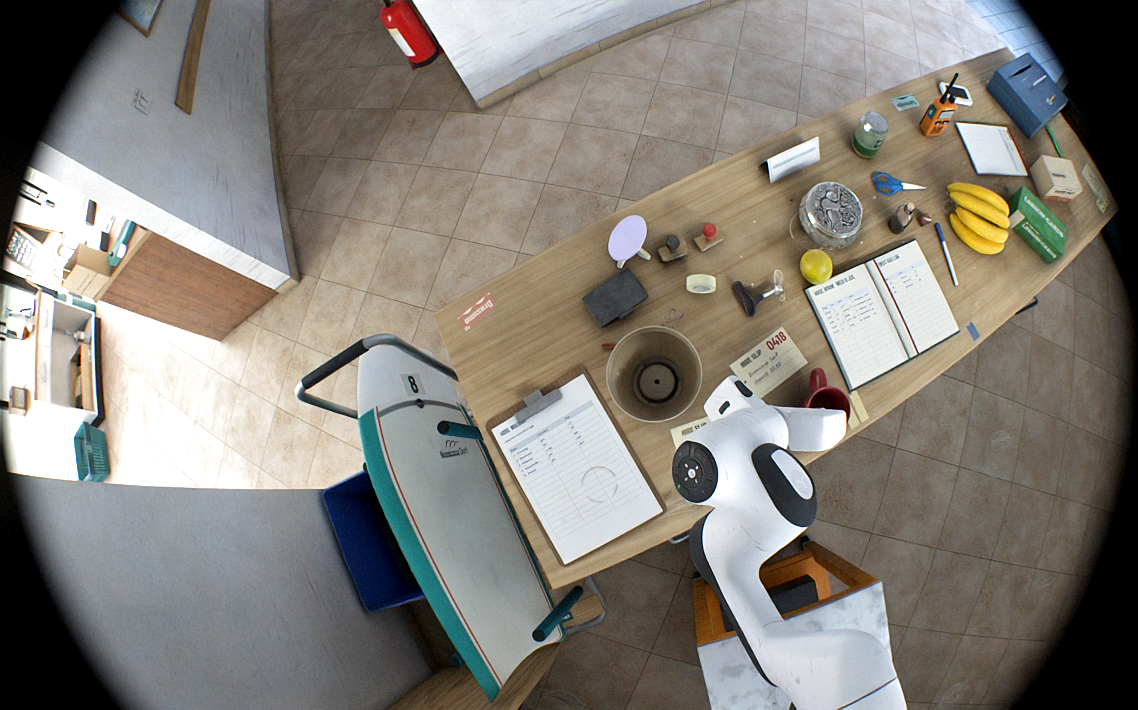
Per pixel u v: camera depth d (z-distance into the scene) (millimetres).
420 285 2168
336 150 2476
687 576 1713
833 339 888
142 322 2684
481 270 2117
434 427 1503
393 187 2318
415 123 2379
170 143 1564
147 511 948
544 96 2239
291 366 2253
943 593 1448
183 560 992
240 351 2360
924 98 938
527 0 1776
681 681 1626
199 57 1930
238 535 1252
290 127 2636
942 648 1389
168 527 997
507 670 1196
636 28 2152
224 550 1163
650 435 944
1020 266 816
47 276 3583
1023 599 1315
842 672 365
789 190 974
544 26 1954
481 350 1047
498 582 1368
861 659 367
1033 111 769
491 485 1593
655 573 1740
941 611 1432
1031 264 808
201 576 1025
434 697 1370
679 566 1727
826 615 926
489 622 1247
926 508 1547
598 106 2165
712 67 2090
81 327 2731
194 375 2429
